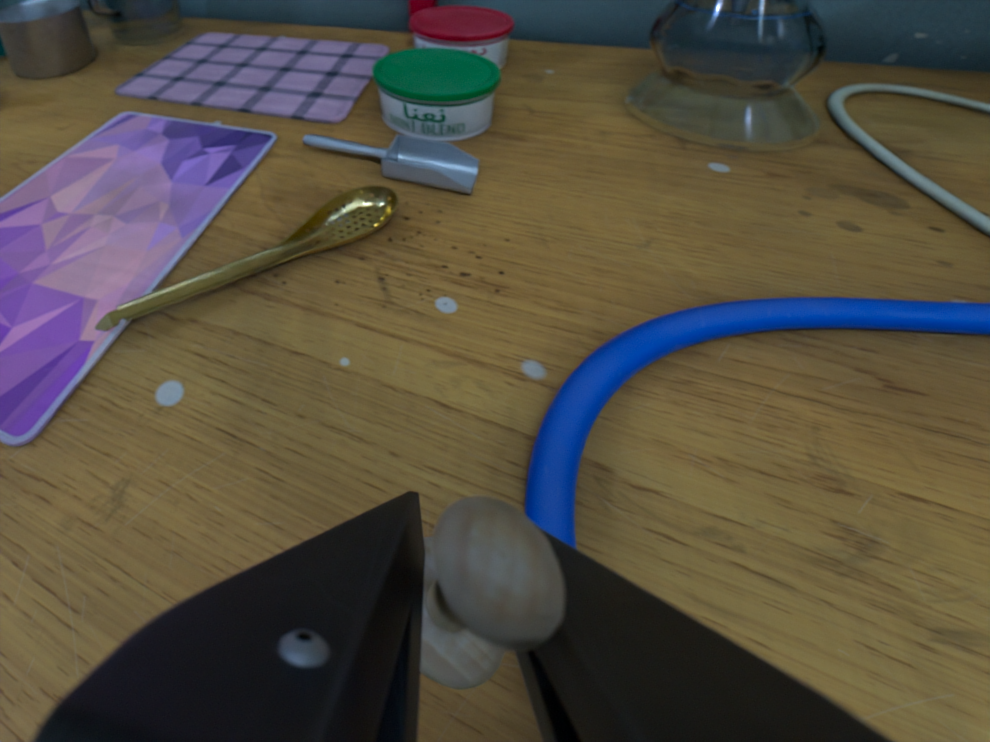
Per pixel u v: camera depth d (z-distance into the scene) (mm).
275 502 221
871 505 203
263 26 793
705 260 319
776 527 200
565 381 249
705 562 192
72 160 481
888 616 176
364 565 67
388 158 419
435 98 438
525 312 296
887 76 501
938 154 390
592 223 355
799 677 166
